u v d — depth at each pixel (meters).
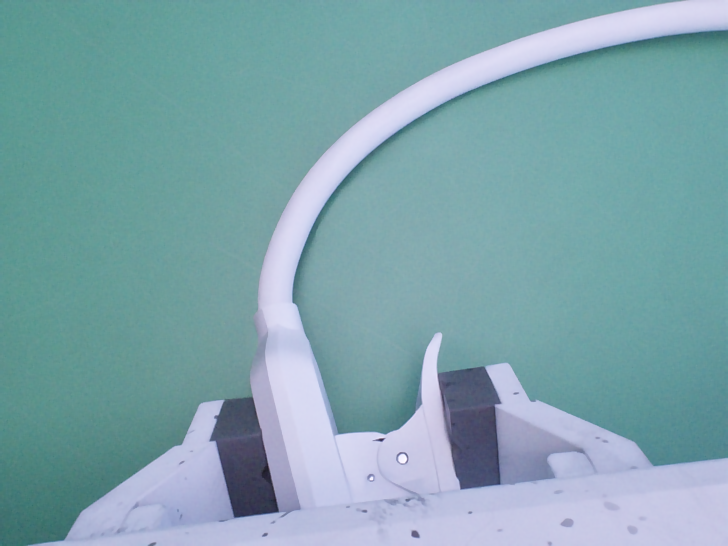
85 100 0.172
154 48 0.174
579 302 0.163
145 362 0.162
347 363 0.161
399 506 0.074
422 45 0.174
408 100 0.162
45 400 0.161
